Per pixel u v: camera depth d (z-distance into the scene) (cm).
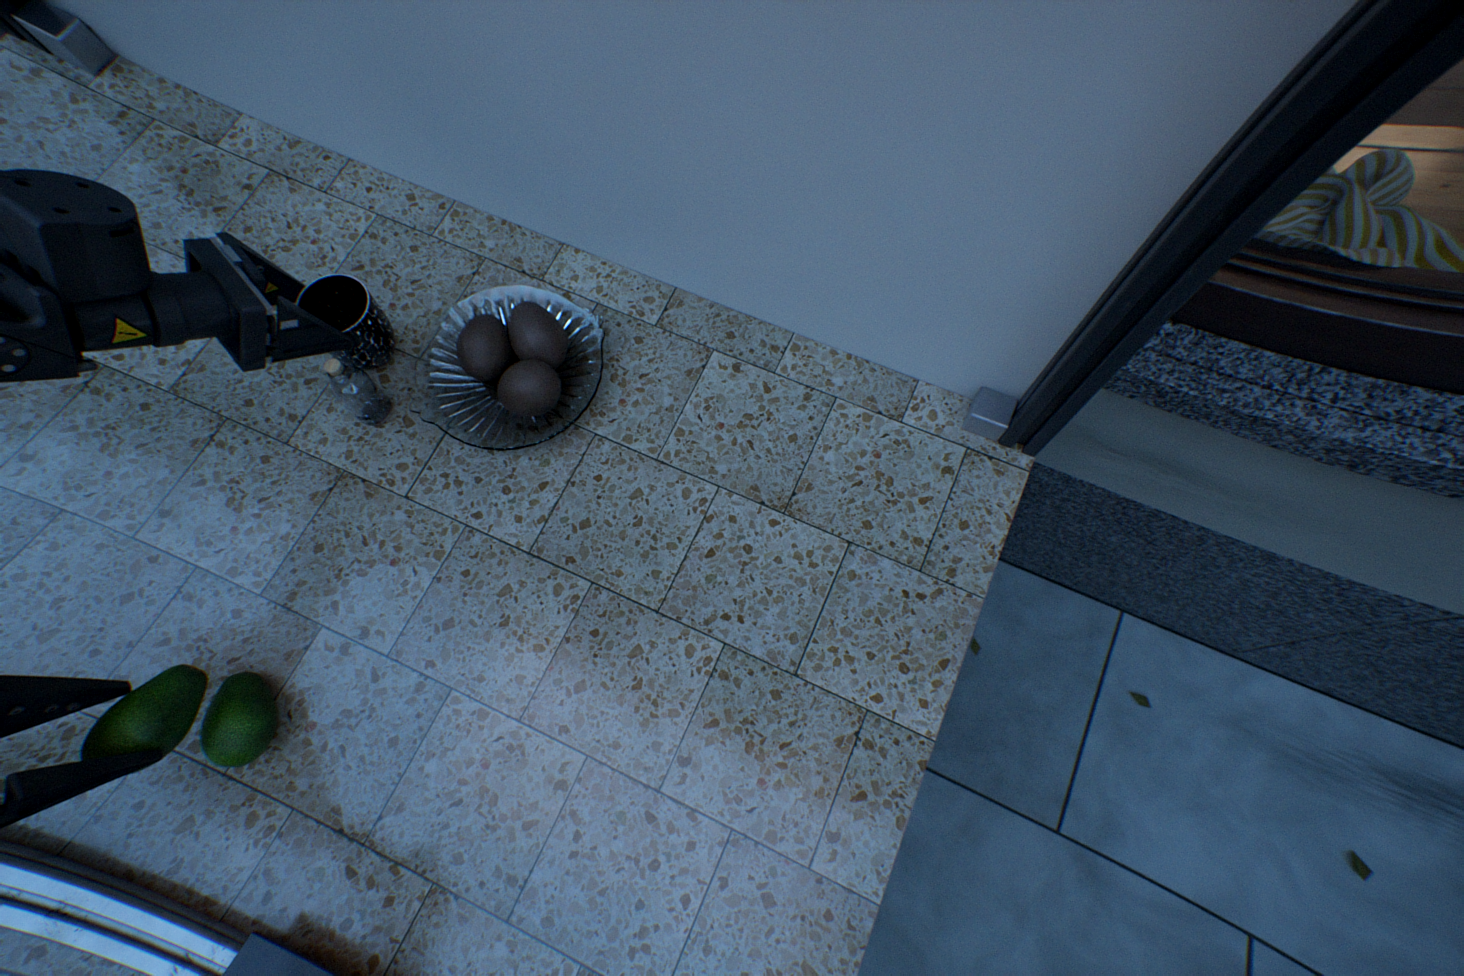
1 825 61.5
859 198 67.5
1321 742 155.9
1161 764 154.6
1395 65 42.7
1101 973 143.6
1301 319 88.3
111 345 67.1
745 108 64.3
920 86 55.8
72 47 101.8
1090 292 65.9
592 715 76.5
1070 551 151.3
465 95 78.9
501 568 81.7
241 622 80.5
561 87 71.7
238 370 90.3
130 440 87.6
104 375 90.4
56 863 73.0
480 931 70.6
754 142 67.1
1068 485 130.3
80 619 81.1
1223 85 48.3
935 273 71.7
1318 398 91.1
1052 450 123.1
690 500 83.7
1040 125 54.5
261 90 95.8
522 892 71.5
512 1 65.6
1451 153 98.3
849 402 87.2
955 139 58.3
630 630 79.2
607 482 84.7
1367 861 149.9
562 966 69.5
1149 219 57.5
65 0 100.3
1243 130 48.8
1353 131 44.5
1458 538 104.9
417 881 72.1
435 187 97.2
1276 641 147.8
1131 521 131.8
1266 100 47.8
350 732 76.6
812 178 67.9
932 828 151.4
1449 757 155.5
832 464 84.7
